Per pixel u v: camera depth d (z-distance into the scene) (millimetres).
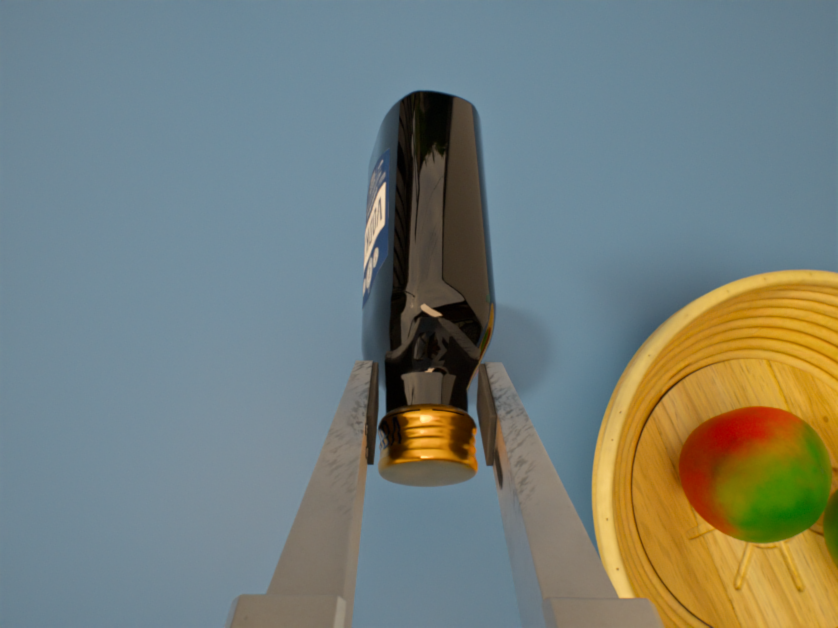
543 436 384
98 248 382
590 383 393
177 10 418
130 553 350
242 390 373
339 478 150
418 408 193
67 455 357
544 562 126
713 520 320
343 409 179
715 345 388
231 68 413
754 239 423
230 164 400
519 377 390
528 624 130
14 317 369
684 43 449
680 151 431
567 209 415
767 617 365
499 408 181
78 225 384
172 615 346
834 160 441
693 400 387
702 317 357
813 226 429
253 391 374
